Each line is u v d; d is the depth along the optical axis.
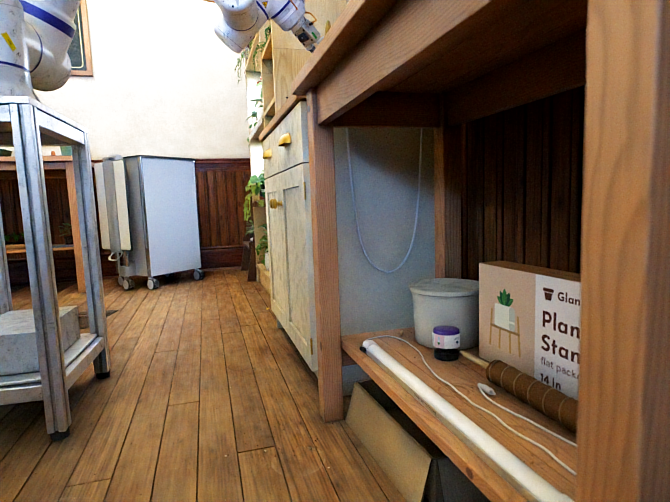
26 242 0.998
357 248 1.206
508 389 0.748
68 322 1.283
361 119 1.058
